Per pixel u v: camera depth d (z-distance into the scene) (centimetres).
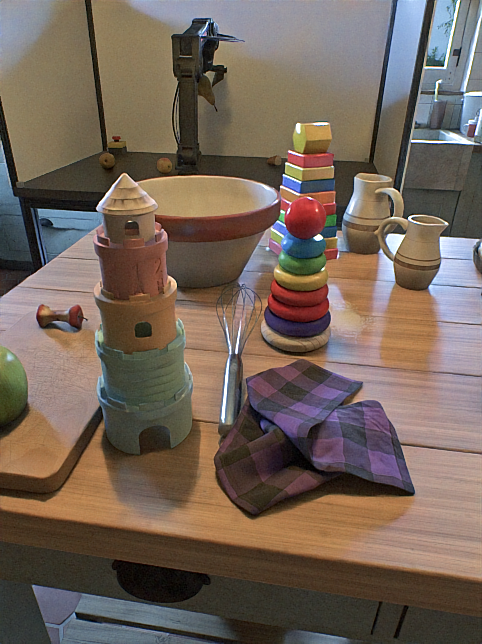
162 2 199.7
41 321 59.3
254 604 47.4
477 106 245.7
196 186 87.8
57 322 61.4
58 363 53.1
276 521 37.5
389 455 42.8
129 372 39.6
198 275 73.0
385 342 61.9
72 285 76.2
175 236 65.0
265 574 36.8
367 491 40.2
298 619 47.5
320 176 80.7
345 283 78.4
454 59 264.4
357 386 52.8
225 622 93.3
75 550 39.3
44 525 38.2
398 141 154.6
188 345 60.6
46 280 77.8
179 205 87.6
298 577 36.4
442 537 36.4
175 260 70.6
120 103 222.5
